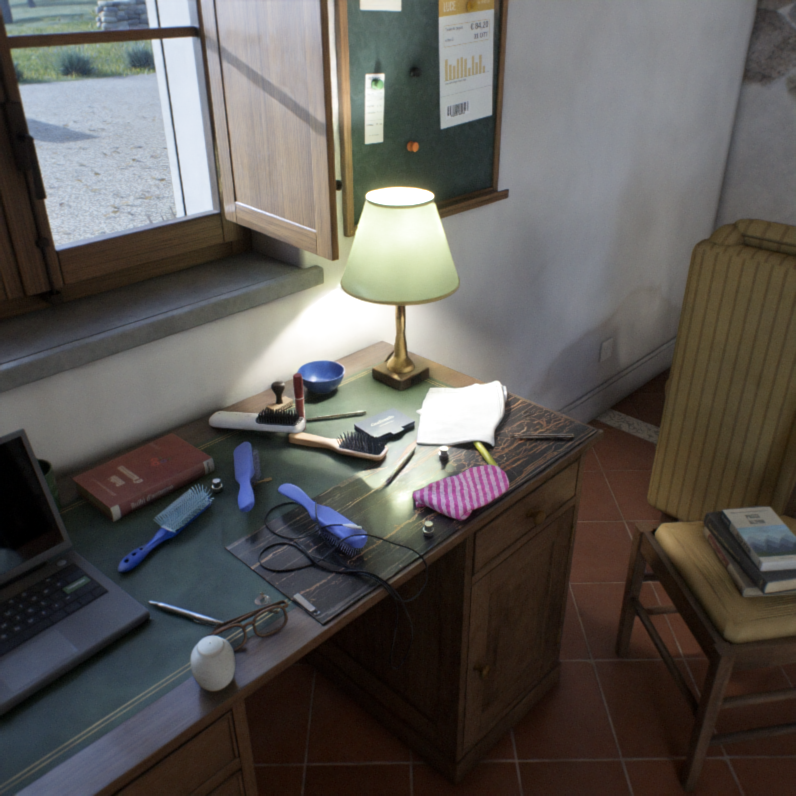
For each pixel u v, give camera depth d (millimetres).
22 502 1235
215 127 1672
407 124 1882
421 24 1807
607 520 2623
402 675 1783
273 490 1474
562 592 1858
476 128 2072
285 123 1479
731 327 2017
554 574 1786
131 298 1646
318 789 1763
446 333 2301
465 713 1686
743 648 1560
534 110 2249
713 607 1632
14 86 1374
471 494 1434
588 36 2319
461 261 2237
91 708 1039
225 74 1580
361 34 1691
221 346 1714
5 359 1388
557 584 1818
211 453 1588
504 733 1874
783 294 1895
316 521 1323
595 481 2823
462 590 1495
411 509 1416
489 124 2105
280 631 1159
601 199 2694
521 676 1850
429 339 2251
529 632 1796
